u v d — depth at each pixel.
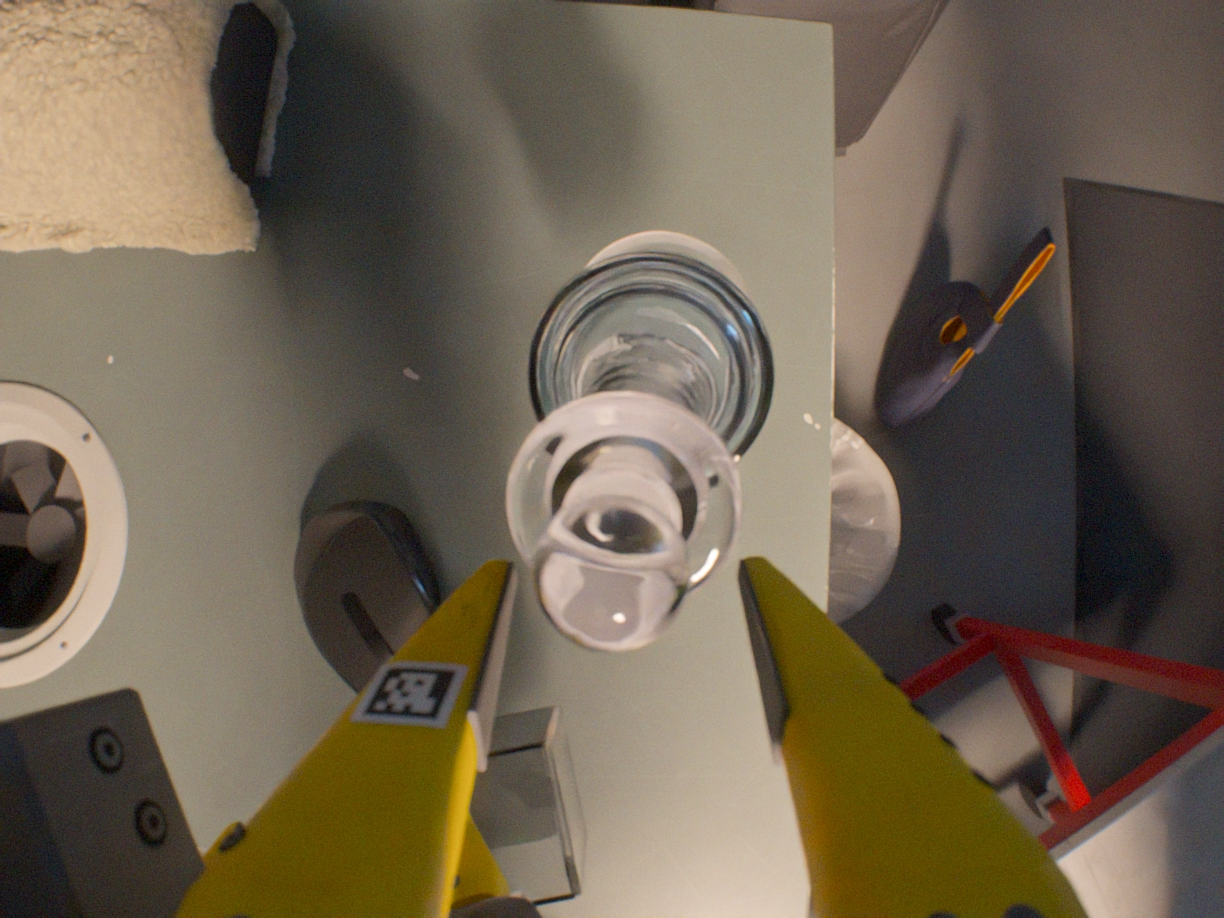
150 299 0.427
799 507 0.419
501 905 0.154
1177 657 1.199
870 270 1.271
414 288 0.429
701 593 0.413
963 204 1.289
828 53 0.451
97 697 0.103
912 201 1.287
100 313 0.425
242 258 0.430
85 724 0.097
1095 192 1.291
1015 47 1.329
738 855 0.397
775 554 0.416
